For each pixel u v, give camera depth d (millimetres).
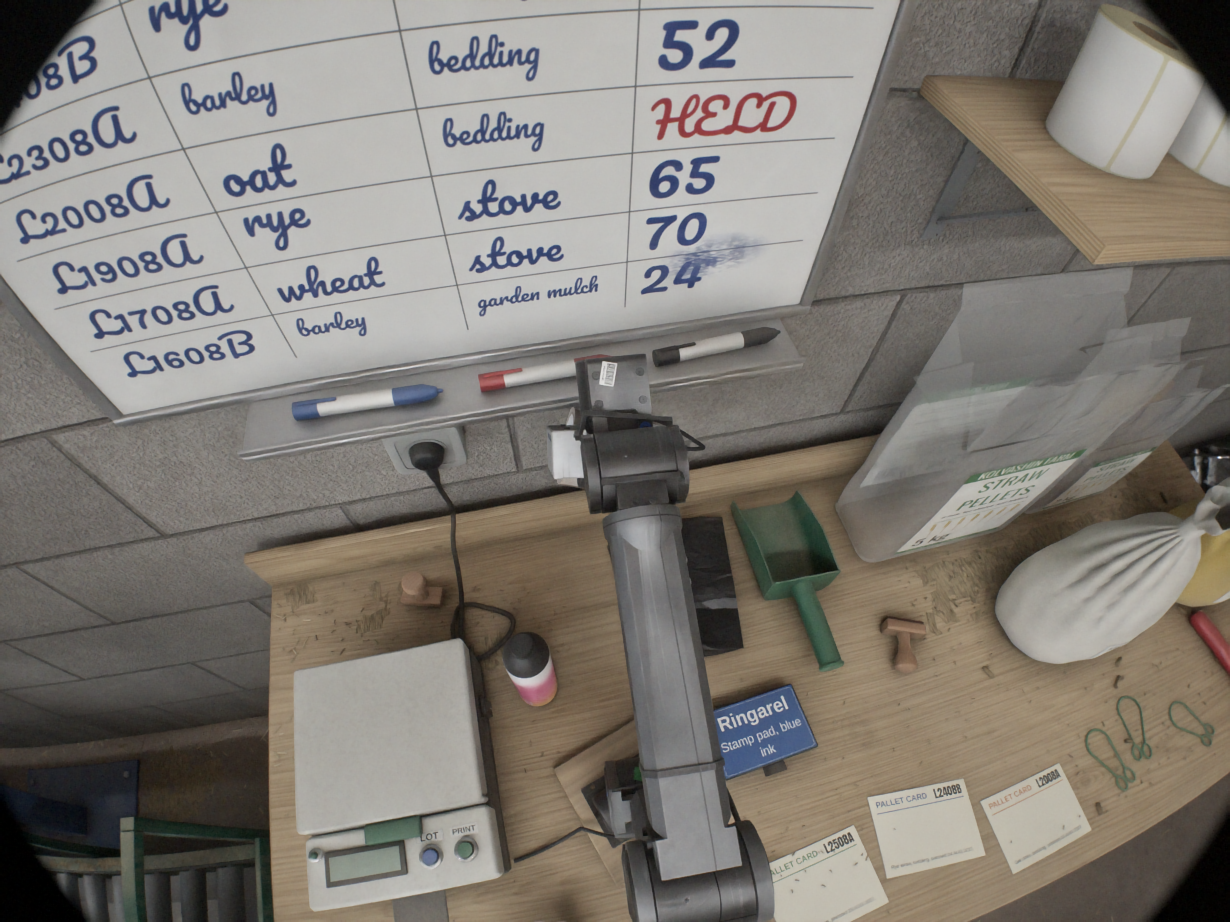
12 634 914
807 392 864
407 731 644
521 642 642
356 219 437
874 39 405
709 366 598
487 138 411
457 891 681
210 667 1217
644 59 388
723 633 849
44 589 824
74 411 568
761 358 606
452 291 515
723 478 923
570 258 515
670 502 425
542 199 462
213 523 792
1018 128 440
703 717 367
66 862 977
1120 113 379
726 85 416
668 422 460
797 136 463
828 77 425
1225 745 766
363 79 357
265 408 556
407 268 485
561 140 425
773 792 753
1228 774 1501
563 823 728
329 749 630
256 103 350
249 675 1304
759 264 571
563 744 779
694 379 584
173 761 1499
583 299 558
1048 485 814
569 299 554
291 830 707
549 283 533
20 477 620
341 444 543
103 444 618
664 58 391
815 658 849
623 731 778
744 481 948
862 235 633
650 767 359
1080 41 474
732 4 368
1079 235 379
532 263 511
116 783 1443
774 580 909
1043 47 476
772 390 840
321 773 616
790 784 758
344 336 527
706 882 338
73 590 846
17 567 760
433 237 467
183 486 712
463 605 860
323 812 595
